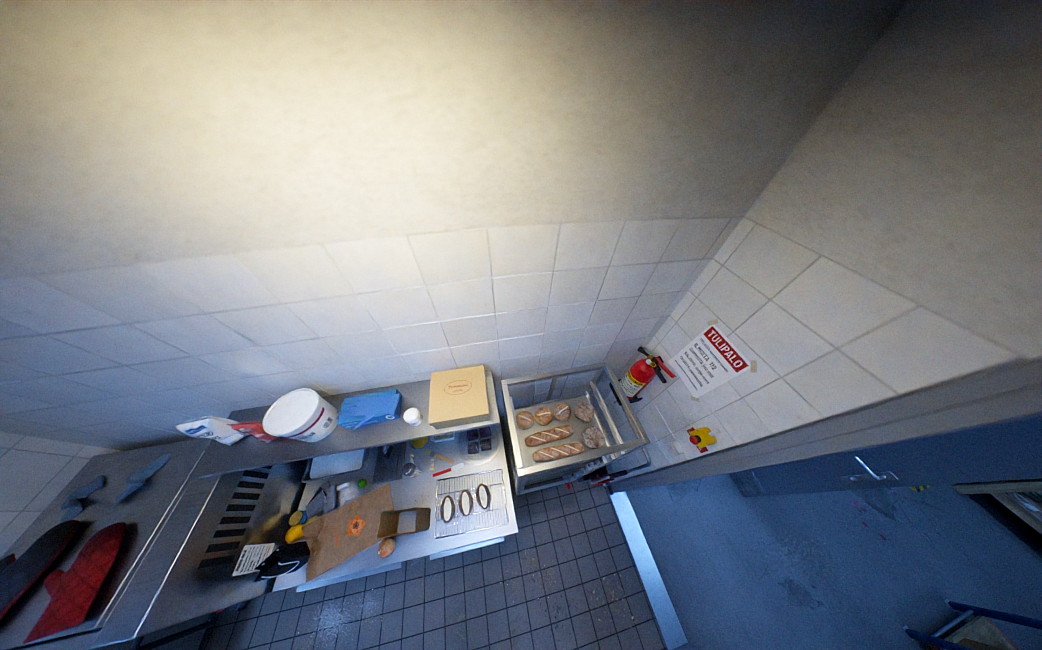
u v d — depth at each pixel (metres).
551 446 1.050
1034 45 0.269
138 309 0.489
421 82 0.328
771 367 0.651
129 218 0.366
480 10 0.287
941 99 0.337
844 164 0.451
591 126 0.416
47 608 0.554
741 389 0.746
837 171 0.462
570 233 0.592
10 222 0.332
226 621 1.361
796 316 0.575
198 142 0.320
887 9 0.353
